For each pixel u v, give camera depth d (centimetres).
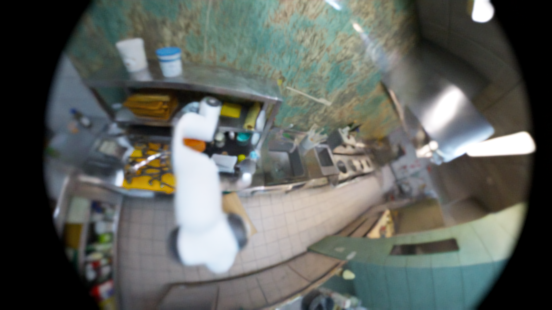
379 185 380.0
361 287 56.5
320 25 46.5
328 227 183.7
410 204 138.7
